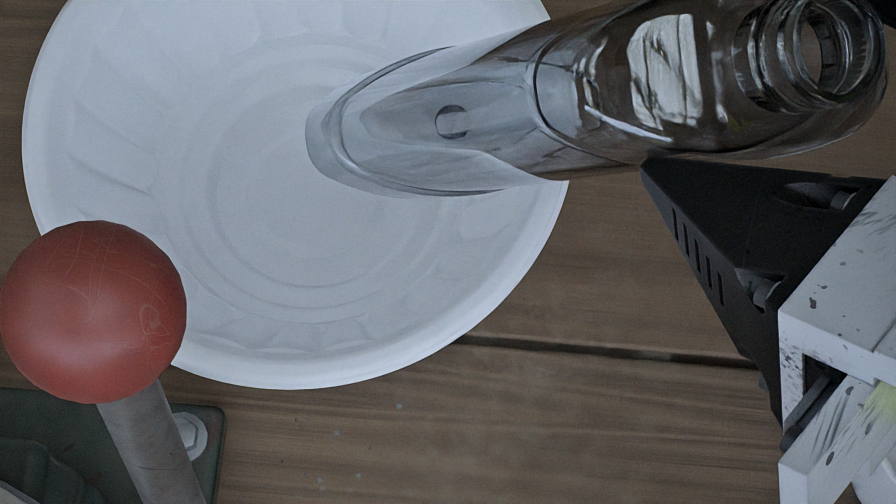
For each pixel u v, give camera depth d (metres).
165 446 0.432
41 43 0.688
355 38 0.664
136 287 0.362
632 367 0.645
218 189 0.667
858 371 0.348
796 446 0.342
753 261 0.370
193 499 0.471
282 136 0.672
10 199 0.670
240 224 0.663
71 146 0.611
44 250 0.365
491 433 0.639
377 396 0.644
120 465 0.626
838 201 0.373
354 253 0.658
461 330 0.579
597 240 0.659
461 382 0.645
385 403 0.644
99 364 0.361
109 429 0.424
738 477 0.632
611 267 0.656
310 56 0.669
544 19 0.608
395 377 0.646
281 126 0.674
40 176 0.596
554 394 0.643
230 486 0.637
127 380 0.367
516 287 0.655
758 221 0.380
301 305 0.646
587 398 0.642
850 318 0.347
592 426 0.639
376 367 0.574
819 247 0.364
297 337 0.616
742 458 0.634
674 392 0.642
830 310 0.349
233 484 0.637
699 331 0.648
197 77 0.661
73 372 0.362
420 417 0.642
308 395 0.645
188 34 0.649
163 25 0.641
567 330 0.649
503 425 0.640
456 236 0.641
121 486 0.624
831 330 0.346
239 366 0.575
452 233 0.646
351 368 0.574
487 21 0.623
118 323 0.360
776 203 0.382
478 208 0.633
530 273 0.656
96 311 0.358
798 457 0.340
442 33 0.644
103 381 0.364
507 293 0.583
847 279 0.354
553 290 0.654
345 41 0.667
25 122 0.605
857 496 0.627
